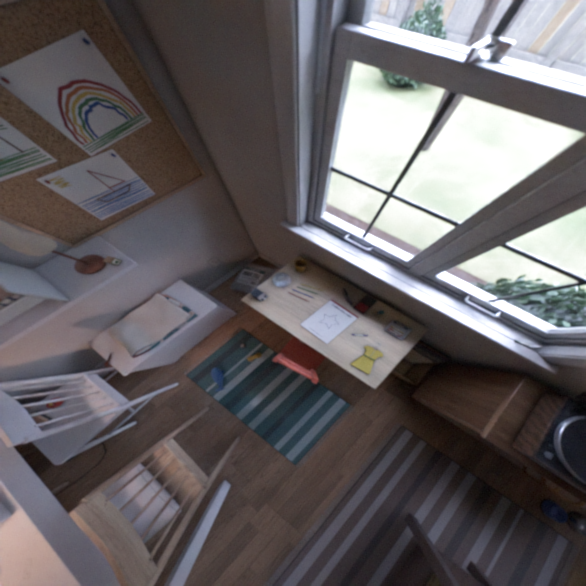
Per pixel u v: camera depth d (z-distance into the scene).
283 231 1.110
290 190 0.729
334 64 0.402
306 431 1.365
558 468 0.651
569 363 0.667
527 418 0.772
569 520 1.193
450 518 1.203
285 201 0.833
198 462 1.307
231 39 0.416
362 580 1.110
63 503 1.232
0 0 0.369
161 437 1.356
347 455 1.320
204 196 0.998
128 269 0.747
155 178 0.777
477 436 0.982
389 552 1.150
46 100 0.483
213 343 1.583
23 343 0.935
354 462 1.306
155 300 1.194
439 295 0.819
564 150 0.328
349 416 1.401
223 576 1.119
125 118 0.597
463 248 0.592
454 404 0.981
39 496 0.748
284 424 1.380
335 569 1.126
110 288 1.033
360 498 1.237
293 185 0.698
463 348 1.079
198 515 1.212
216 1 0.374
